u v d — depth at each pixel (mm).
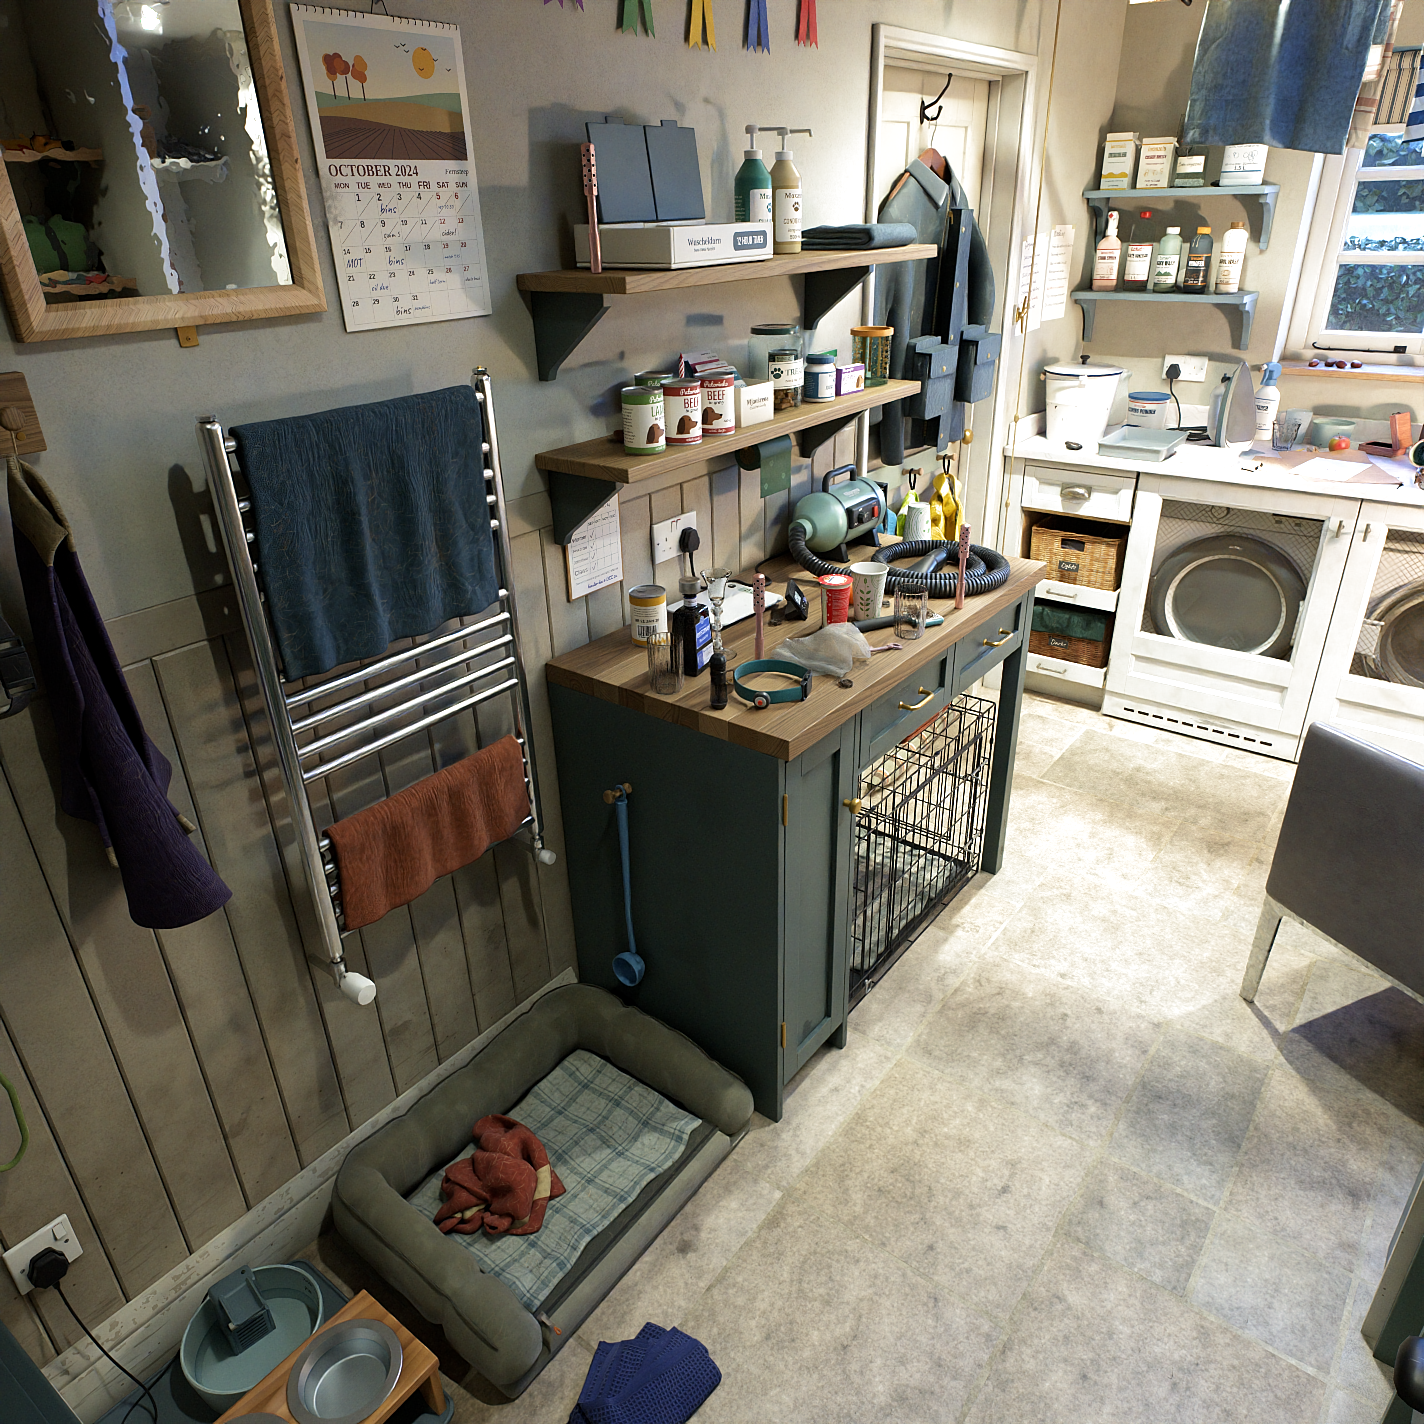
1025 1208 1928
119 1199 1586
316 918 1643
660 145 1817
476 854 1839
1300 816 2150
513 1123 1968
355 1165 1825
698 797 1893
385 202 1505
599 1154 1976
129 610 1372
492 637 1900
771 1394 1639
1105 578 3562
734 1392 1644
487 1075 2038
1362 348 3535
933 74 2778
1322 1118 2095
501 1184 1823
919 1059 2267
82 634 1306
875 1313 1754
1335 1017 2348
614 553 2096
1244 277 3502
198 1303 1731
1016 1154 2036
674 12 1861
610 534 2071
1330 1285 1777
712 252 1750
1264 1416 1591
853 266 2086
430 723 1704
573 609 2053
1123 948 2581
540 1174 1864
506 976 2179
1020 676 2607
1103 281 3643
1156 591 3500
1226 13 2295
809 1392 1641
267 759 1594
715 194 2070
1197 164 3338
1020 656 2574
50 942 1402
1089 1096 2162
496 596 1736
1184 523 3407
